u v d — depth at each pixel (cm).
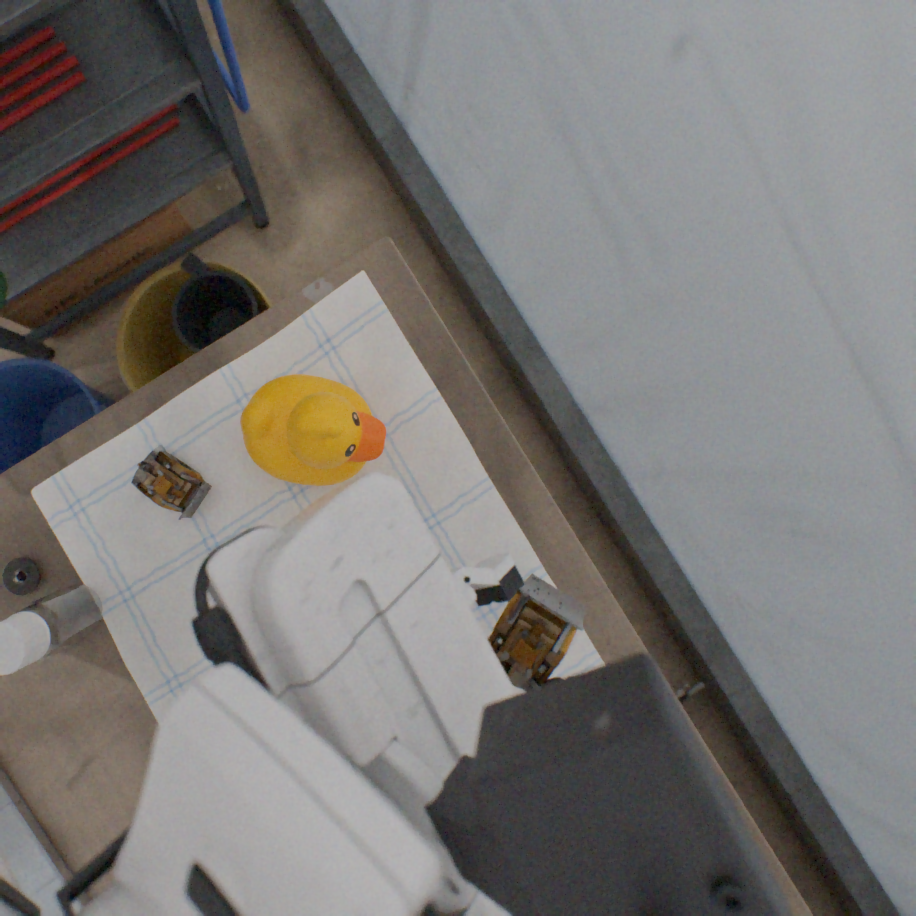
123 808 39.9
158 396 41.1
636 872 12.0
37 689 40.3
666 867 11.8
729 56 51.9
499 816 12.8
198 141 103.4
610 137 71.1
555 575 40.4
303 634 17.6
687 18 53.4
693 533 107.8
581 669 40.0
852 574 74.8
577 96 72.4
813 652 93.1
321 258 132.8
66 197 103.1
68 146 81.0
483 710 15.5
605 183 76.3
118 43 81.5
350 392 37.6
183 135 103.5
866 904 116.3
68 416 131.2
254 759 11.5
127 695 40.3
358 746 17.4
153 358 118.5
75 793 40.0
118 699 40.2
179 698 12.8
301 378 37.5
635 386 97.7
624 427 109.9
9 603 40.6
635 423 104.9
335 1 122.0
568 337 110.5
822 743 107.5
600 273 88.7
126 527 40.7
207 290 107.5
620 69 63.9
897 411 56.0
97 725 40.2
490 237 117.0
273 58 134.9
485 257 122.4
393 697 18.9
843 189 49.2
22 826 38.8
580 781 12.1
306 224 133.2
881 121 43.9
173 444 40.8
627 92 64.8
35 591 40.6
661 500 112.7
